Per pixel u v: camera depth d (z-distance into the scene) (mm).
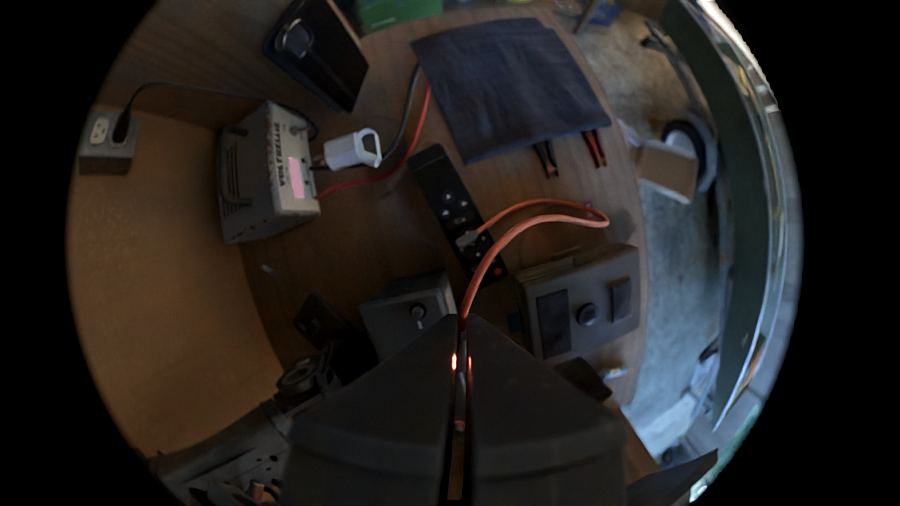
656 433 1075
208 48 95
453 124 235
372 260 263
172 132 149
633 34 808
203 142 219
